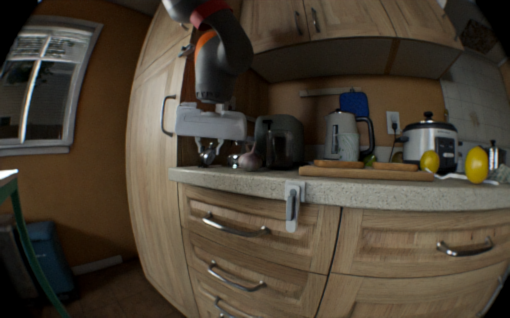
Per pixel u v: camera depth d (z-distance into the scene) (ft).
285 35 1.831
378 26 1.191
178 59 1.599
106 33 2.356
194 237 1.512
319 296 0.901
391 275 0.662
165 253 1.927
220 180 1.129
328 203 0.784
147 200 2.061
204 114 1.326
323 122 2.708
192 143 1.747
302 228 0.991
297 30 1.657
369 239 0.772
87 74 2.332
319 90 2.650
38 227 1.115
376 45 1.411
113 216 3.376
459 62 1.019
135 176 2.286
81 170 2.604
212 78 1.169
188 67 1.588
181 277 1.774
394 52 1.400
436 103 1.578
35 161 1.372
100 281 2.254
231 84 1.280
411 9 0.834
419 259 0.577
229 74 1.204
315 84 2.720
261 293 1.145
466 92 1.087
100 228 2.976
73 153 2.382
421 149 1.126
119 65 3.100
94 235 2.777
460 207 0.386
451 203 0.425
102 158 3.138
